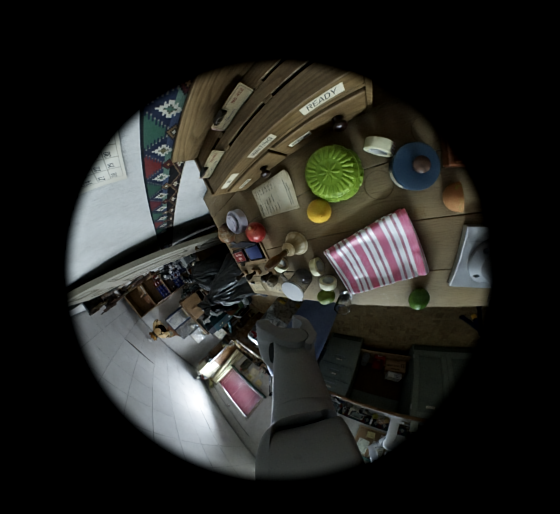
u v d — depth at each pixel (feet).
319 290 1.486
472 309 1.414
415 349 3.033
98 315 2.315
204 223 3.592
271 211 1.244
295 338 0.554
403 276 0.746
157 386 2.903
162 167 0.711
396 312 3.232
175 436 1.523
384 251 0.795
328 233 1.042
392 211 0.646
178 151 0.616
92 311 1.488
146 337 5.040
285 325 5.396
